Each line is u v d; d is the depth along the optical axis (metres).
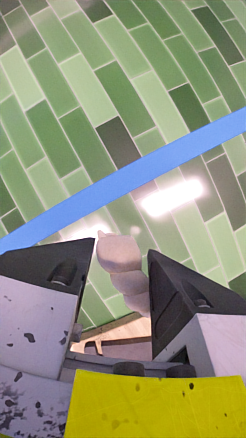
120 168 0.193
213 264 0.210
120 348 0.199
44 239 0.206
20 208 0.201
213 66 0.173
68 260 0.068
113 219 0.202
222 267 0.211
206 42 0.168
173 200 0.198
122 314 0.221
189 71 0.175
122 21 0.166
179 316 0.054
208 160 0.191
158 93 0.180
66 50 0.172
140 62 0.175
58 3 0.160
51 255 0.068
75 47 0.172
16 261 0.055
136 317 0.207
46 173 0.195
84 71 0.177
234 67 0.172
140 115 0.184
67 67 0.176
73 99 0.182
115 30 0.168
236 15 0.159
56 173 0.195
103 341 0.207
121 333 0.206
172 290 0.065
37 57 0.173
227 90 0.178
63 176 0.195
